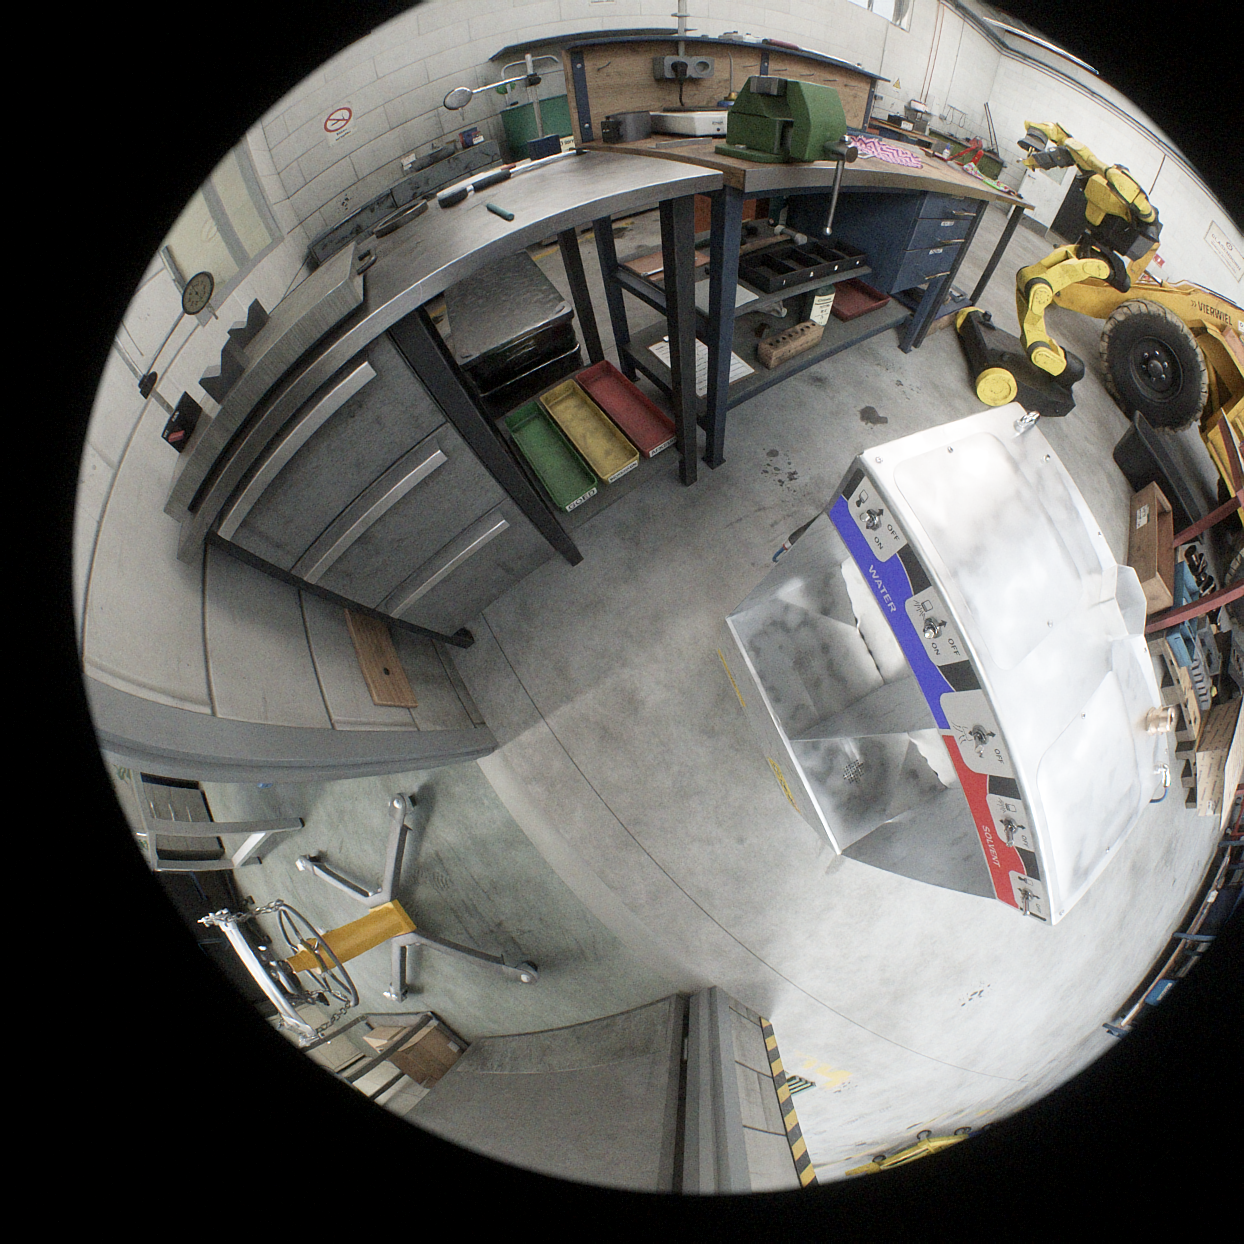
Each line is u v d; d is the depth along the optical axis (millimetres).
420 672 789
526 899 765
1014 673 205
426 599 703
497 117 1013
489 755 910
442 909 711
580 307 935
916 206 636
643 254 905
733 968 703
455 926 692
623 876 813
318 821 744
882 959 684
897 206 678
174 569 158
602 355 1146
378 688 571
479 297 1097
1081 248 643
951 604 222
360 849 741
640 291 849
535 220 291
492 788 881
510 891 769
